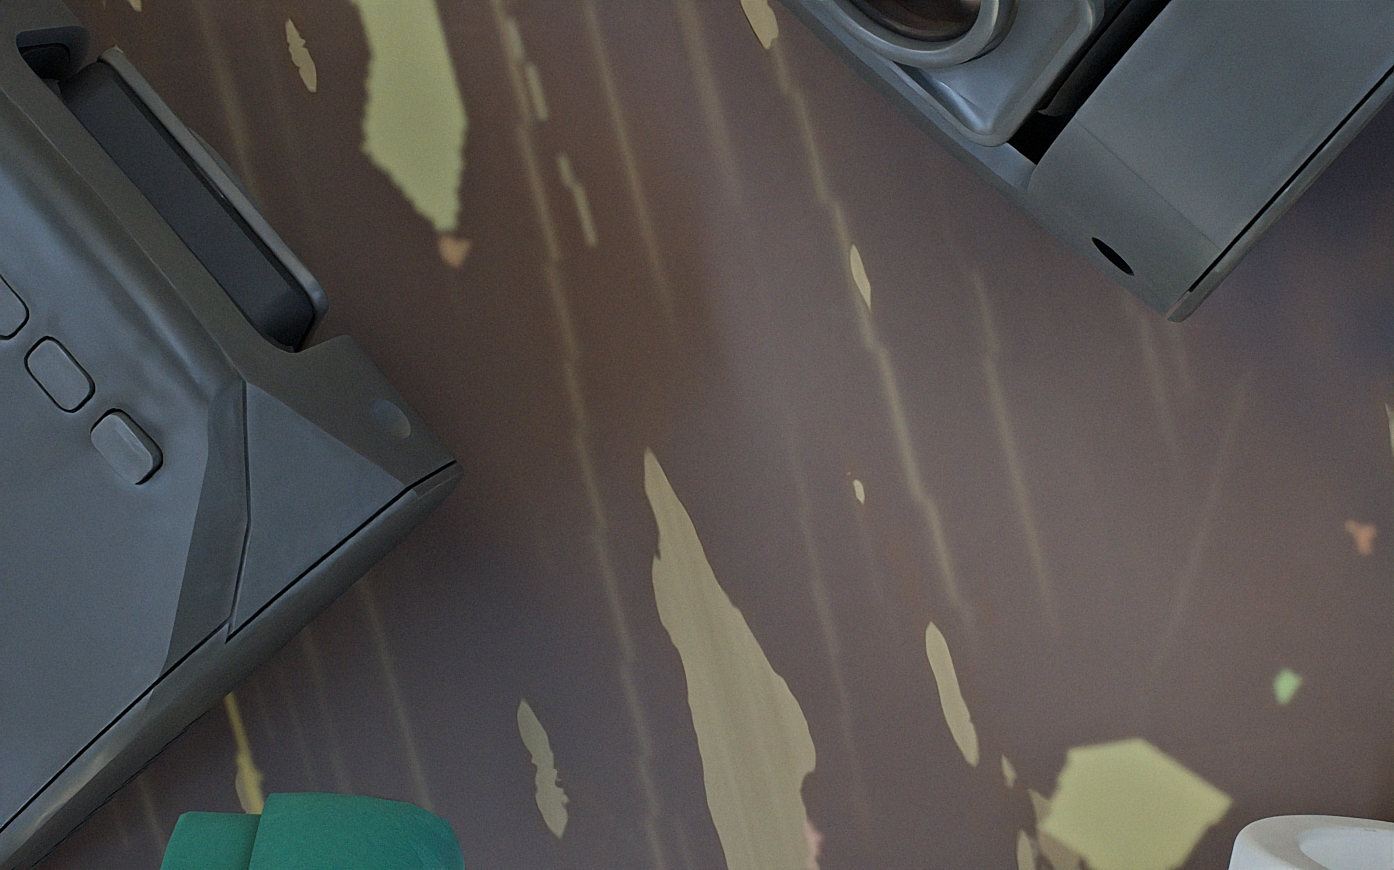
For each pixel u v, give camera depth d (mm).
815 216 281
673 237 286
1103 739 285
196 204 280
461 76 288
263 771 310
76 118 267
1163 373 276
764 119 281
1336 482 273
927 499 284
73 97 280
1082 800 286
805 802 294
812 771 293
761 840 296
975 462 282
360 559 279
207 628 265
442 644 301
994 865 290
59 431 262
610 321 289
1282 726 280
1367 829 272
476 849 305
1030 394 279
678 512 292
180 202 280
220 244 280
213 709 310
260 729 309
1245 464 275
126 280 256
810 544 289
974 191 277
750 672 293
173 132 281
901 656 288
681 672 295
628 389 290
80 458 262
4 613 269
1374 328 270
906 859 293
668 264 286
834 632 290
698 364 288
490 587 299
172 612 264
